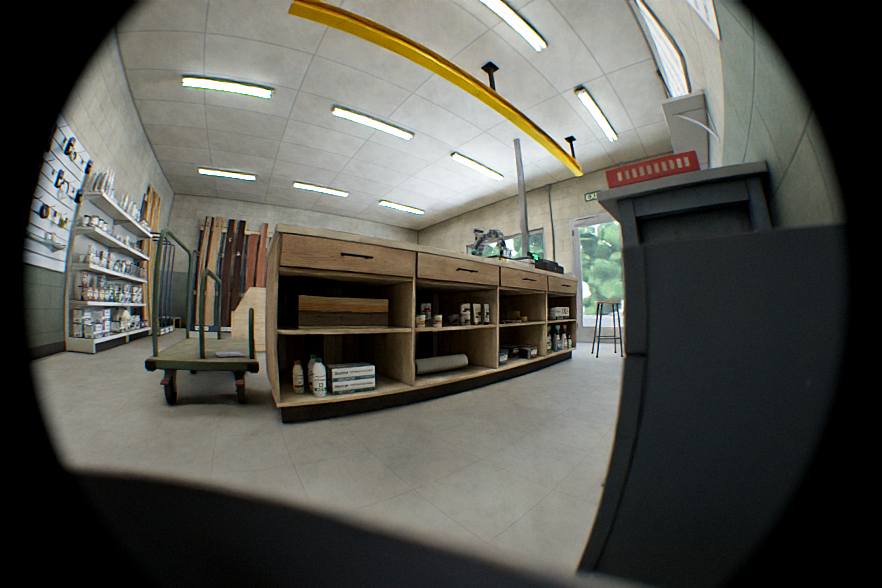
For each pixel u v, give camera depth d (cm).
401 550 8.9
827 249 6.5
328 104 274.1
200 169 348.0
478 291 216.3
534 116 299.4
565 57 193.0
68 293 92.5
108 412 55.7
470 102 284.1
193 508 8.0
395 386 150.4
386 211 674.3
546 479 71.7
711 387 17.2
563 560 36.7
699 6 21.0
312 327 125.0
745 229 40.5
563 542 42.5
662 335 22.4
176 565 5.6
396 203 620.0
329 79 231.7
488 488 70.4
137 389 92.4
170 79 146.5
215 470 58.1
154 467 44.1
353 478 73.6
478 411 141.5
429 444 102.5
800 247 9.6
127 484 5.7
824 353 6.5
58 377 46.9
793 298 10.5
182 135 249.4
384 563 8.9
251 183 451.9
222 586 6.8
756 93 20.6
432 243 786.6
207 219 461.0
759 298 13.9
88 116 68.7
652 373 22.8
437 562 8.2
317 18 114.6
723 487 12.9
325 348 187.0
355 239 131.9
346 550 9.3
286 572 8.8
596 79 212.4
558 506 56.9
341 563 9.2
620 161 369.5
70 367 67.1
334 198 575.2
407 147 388.8
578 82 224.3
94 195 111.3
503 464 84.6
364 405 136.4
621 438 24.5
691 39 41.8
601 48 168.3
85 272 123.6
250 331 129.9
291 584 8.7
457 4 148.1
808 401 7.2
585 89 232.5
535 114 295.0
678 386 20.2
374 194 566.3
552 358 262.1
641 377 23.9
